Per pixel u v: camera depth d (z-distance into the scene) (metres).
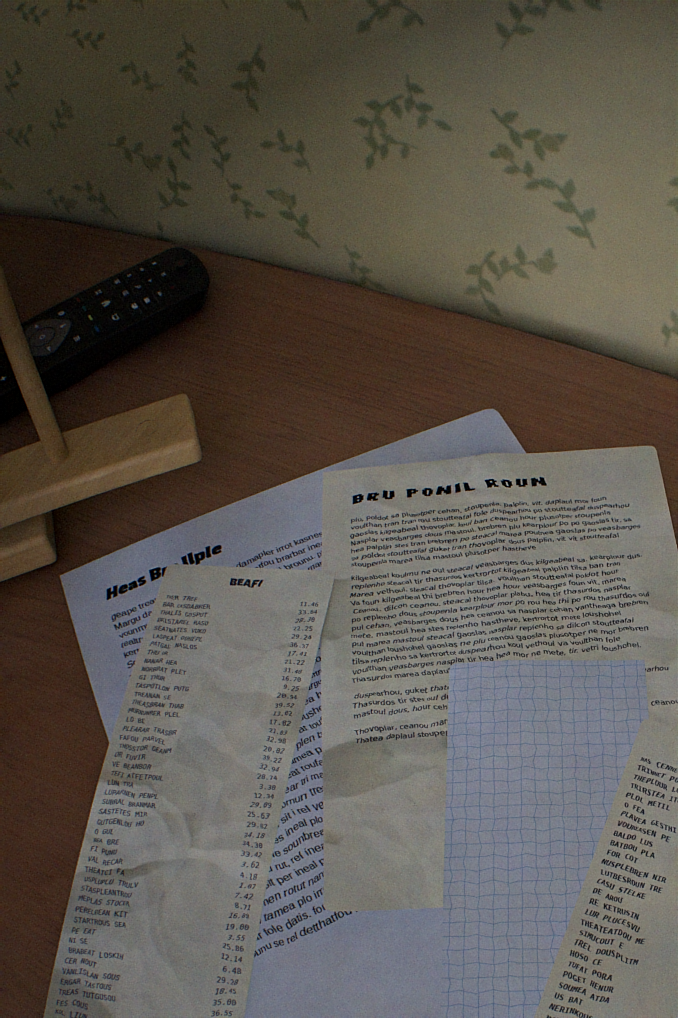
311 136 0.539
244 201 0.593
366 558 0.495
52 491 0.456
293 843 0.427
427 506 0.511
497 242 0.556
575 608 0.486
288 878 0.420
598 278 0.552
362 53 0.486
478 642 0.475
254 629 0.474
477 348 0.567
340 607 0.482
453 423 0.538
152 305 0.549
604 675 0.469
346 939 0.409
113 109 0.562
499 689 0.462
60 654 0.466
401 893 0.417
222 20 0.490
